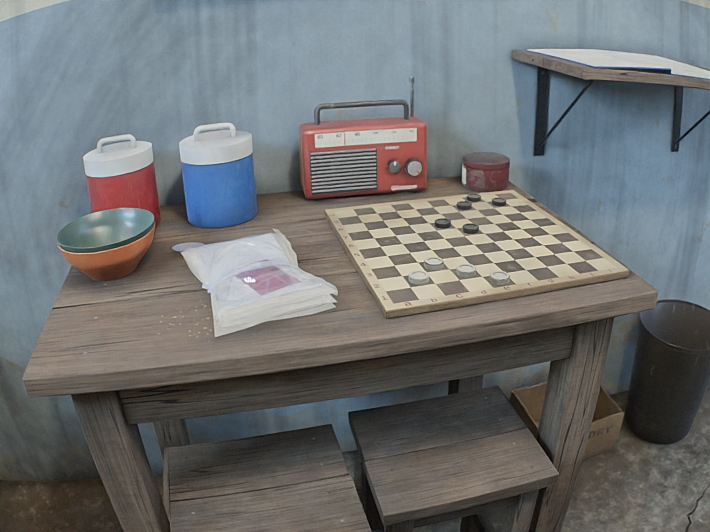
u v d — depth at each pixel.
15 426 1.344
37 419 1.351
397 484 0.908
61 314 0.796
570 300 0.806
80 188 1.158
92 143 1.127
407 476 0.923
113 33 1.047
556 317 0.791
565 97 1.323
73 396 0.719
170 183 1.204
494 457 0.953
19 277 1.197
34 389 0.658
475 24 1.208
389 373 0.823
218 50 1.117
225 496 0.883
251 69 1.149
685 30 1.314
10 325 1.235
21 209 1.139
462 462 0.947
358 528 0.826
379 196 1.211
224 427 1.484
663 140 1.434
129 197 1.023
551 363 0.960
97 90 1.086
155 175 1.189
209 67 1.127
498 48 1.241
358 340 0.734
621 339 1.680
